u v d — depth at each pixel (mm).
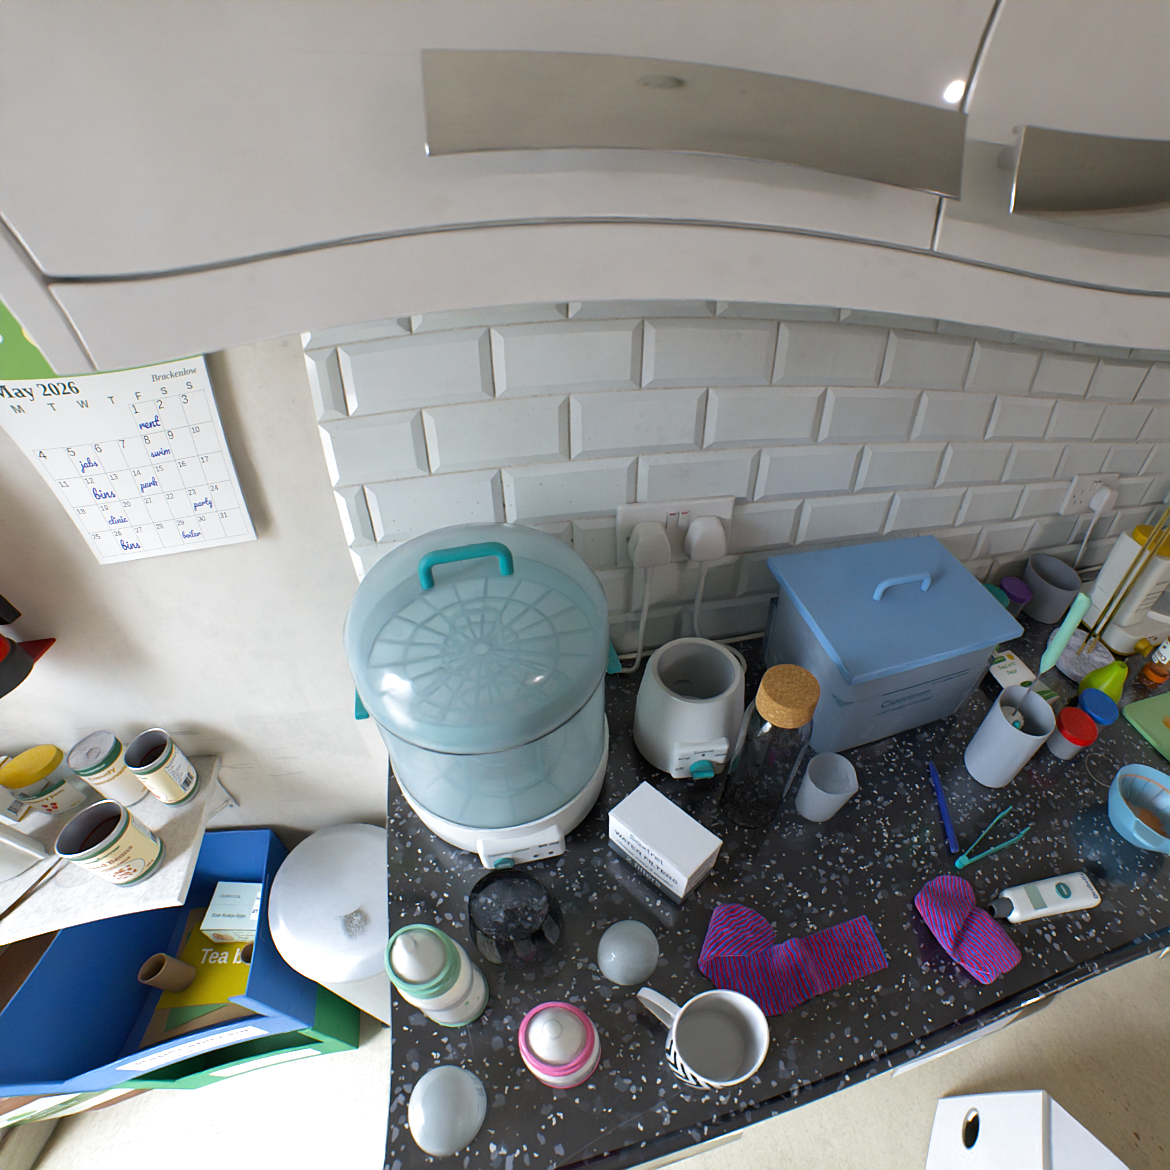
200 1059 949
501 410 574
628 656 829
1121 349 696
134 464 481
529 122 161
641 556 683
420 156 181
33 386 413
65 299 173
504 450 601
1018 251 254
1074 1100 966
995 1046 1028
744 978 472
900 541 776
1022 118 212
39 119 147
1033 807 610
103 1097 865
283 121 160
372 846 867
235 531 562
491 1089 388
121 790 664
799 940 483
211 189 166
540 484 636
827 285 251
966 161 220
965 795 635
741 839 606
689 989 470
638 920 529
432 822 543
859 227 235
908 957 480
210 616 633
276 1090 942
